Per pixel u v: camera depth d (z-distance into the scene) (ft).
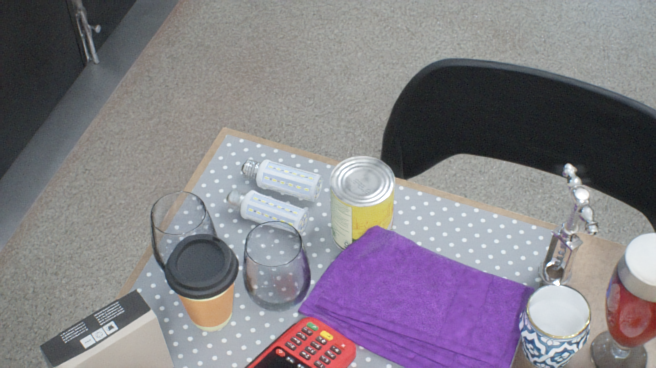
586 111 4.511
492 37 8.422
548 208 7.300
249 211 4.181
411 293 3.961
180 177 7.541
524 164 4.845
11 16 7.043
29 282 6.976
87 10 8.006
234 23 8.581
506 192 7.399
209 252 3.716
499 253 4.128
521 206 7.316
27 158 7.664
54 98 7.920
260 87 8.104
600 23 8.515
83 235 7.223
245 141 4.529
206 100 8.026
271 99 8.020
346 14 8.625
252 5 8.720
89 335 3.481
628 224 7.197
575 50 8.313
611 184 4.680
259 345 3.882
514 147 4.801
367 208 3.886
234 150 4.498
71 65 8.021
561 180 7.459
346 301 3.943
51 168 7.605
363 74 8.174
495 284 3.975
